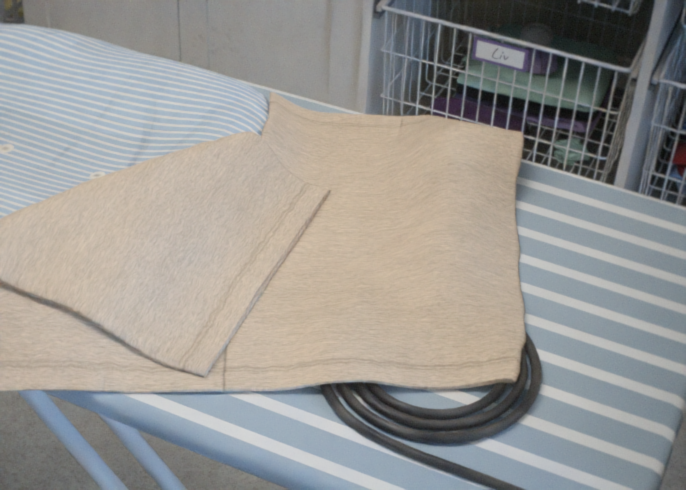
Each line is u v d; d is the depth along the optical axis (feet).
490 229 2.843
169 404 2.480
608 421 2.458
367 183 3.021
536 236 2.904
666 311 2.710
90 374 2.516
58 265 2.607
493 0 8.611
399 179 2.993
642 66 6.282
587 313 2.702
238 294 2.682
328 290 2.712
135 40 7.859
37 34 3.388
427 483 2.334
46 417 3.606
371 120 3.234
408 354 2.561
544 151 8.177
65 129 3.144
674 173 7.127
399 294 2.674
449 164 2.926
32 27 3.433
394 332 2.594
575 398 2.506
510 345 2.566
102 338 2.549
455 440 2.397
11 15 9.240
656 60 6.375
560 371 2.565
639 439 2.422
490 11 8.679
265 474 2.390
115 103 3.187
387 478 2.343
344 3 6.932
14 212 2.687
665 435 2.433
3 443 6.174
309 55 7.309
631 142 6.598
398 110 7.935
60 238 2.641
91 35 8.004
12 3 8.447
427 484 2.332
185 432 2.439
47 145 3.095
